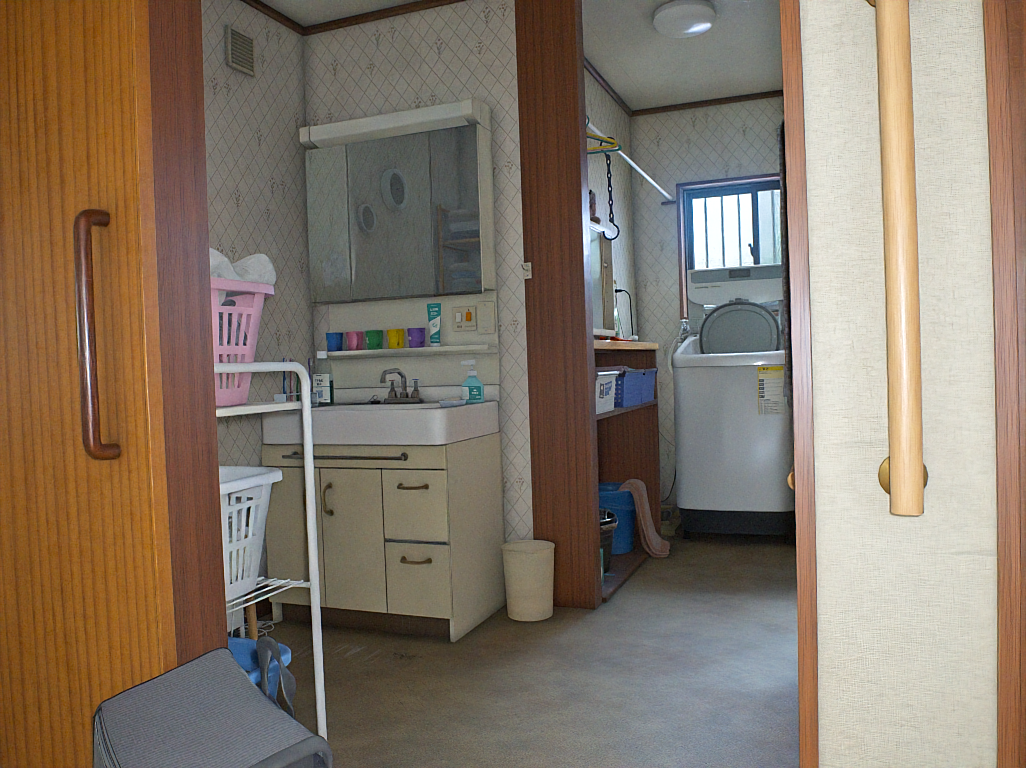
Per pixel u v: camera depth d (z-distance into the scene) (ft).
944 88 2.853
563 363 9.971
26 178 4.328
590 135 10.191
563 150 9.866
